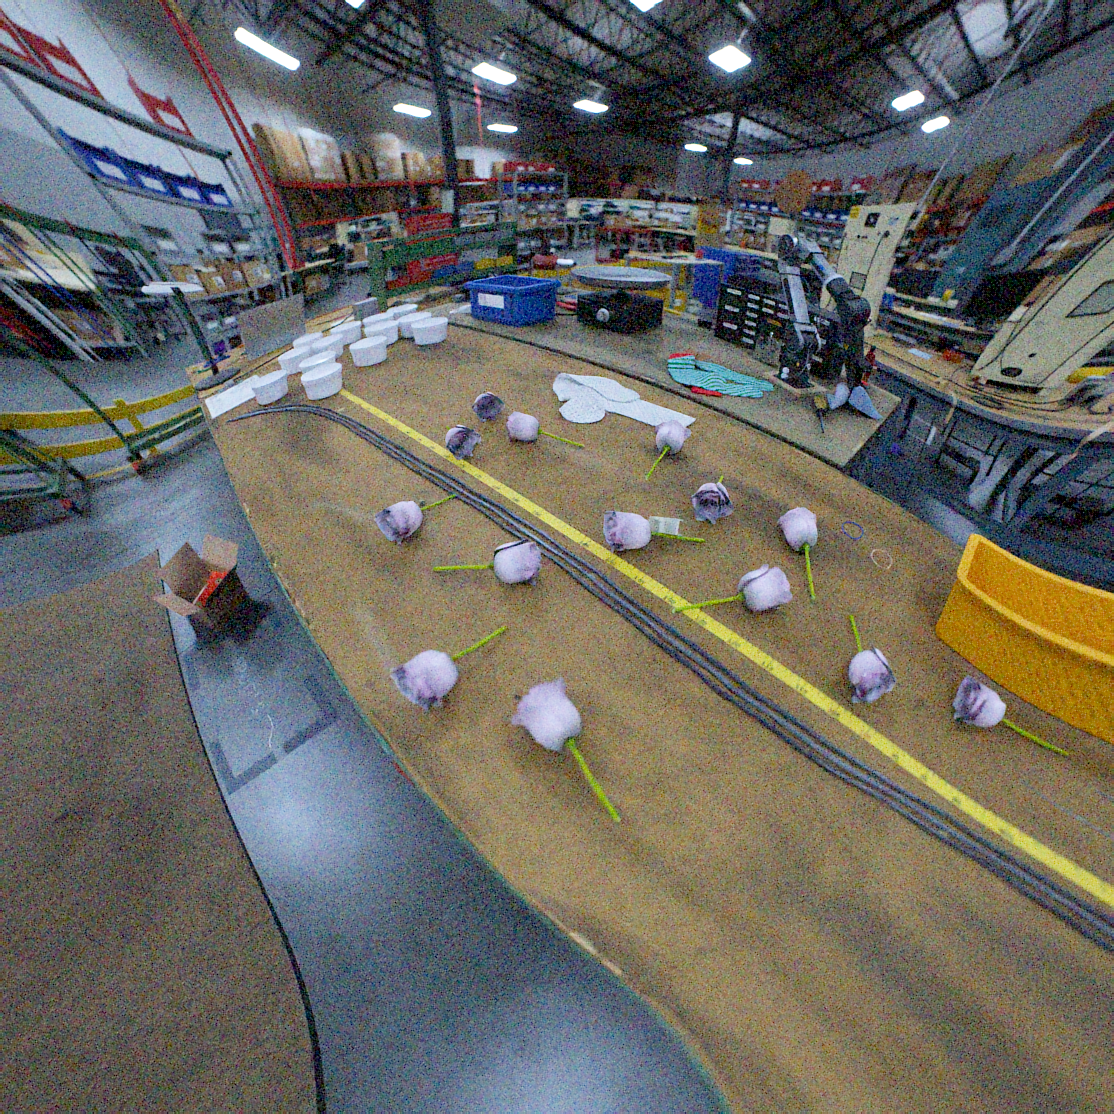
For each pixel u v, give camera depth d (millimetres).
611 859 393
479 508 743
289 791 1232
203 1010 835
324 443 929
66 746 1253
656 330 1483
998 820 379
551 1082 759
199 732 1325
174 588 1642
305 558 672
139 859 1023
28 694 1398
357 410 1039
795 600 619
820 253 906
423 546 689
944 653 545
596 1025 825
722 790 439
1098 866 359
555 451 876
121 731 1290
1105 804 396
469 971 911
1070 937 324
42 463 2323
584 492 783
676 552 683
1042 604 509
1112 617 471
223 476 2551
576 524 725
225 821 1114
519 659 552
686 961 317
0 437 2215
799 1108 256
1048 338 1789
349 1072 771
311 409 1062
